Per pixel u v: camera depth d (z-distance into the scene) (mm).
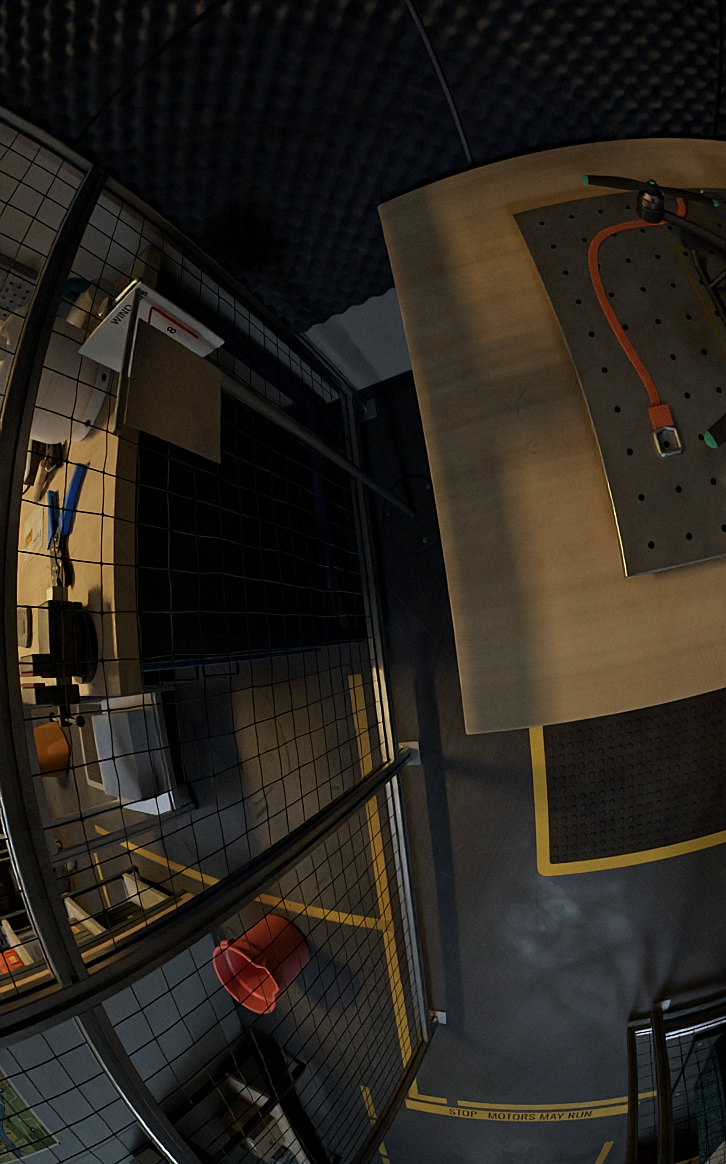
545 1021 917
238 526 983
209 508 894
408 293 523
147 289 307
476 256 481
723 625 333
